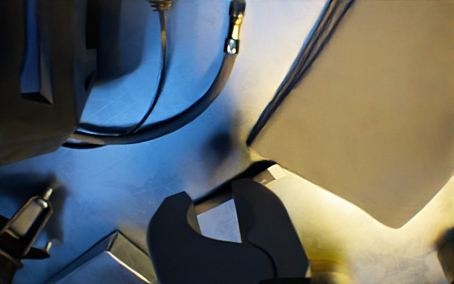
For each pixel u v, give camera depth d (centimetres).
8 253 24.6
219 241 13.6
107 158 24.8
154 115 22.2
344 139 20.5
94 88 21.7
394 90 18.4
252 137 21.8
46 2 11.6
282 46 18.7
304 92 19.1
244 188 18.8
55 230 31.3
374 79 18.1
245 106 21.0
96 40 19.8
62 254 33.6
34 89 12.7
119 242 28.3
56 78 13.9
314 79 18.6
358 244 26.1
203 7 18.1
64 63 14.1
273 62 19.2
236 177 24.0
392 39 16.6
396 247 25.9
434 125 18.6
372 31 16.6
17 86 11.7
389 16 15.9
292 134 20.7
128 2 18.3
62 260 34.4
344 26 16.7
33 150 15.0
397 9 15.6
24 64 11.8
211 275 11.6
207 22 18.5
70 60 14.4
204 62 19.8
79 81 16.2
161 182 25.2
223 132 22.2
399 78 17.9
